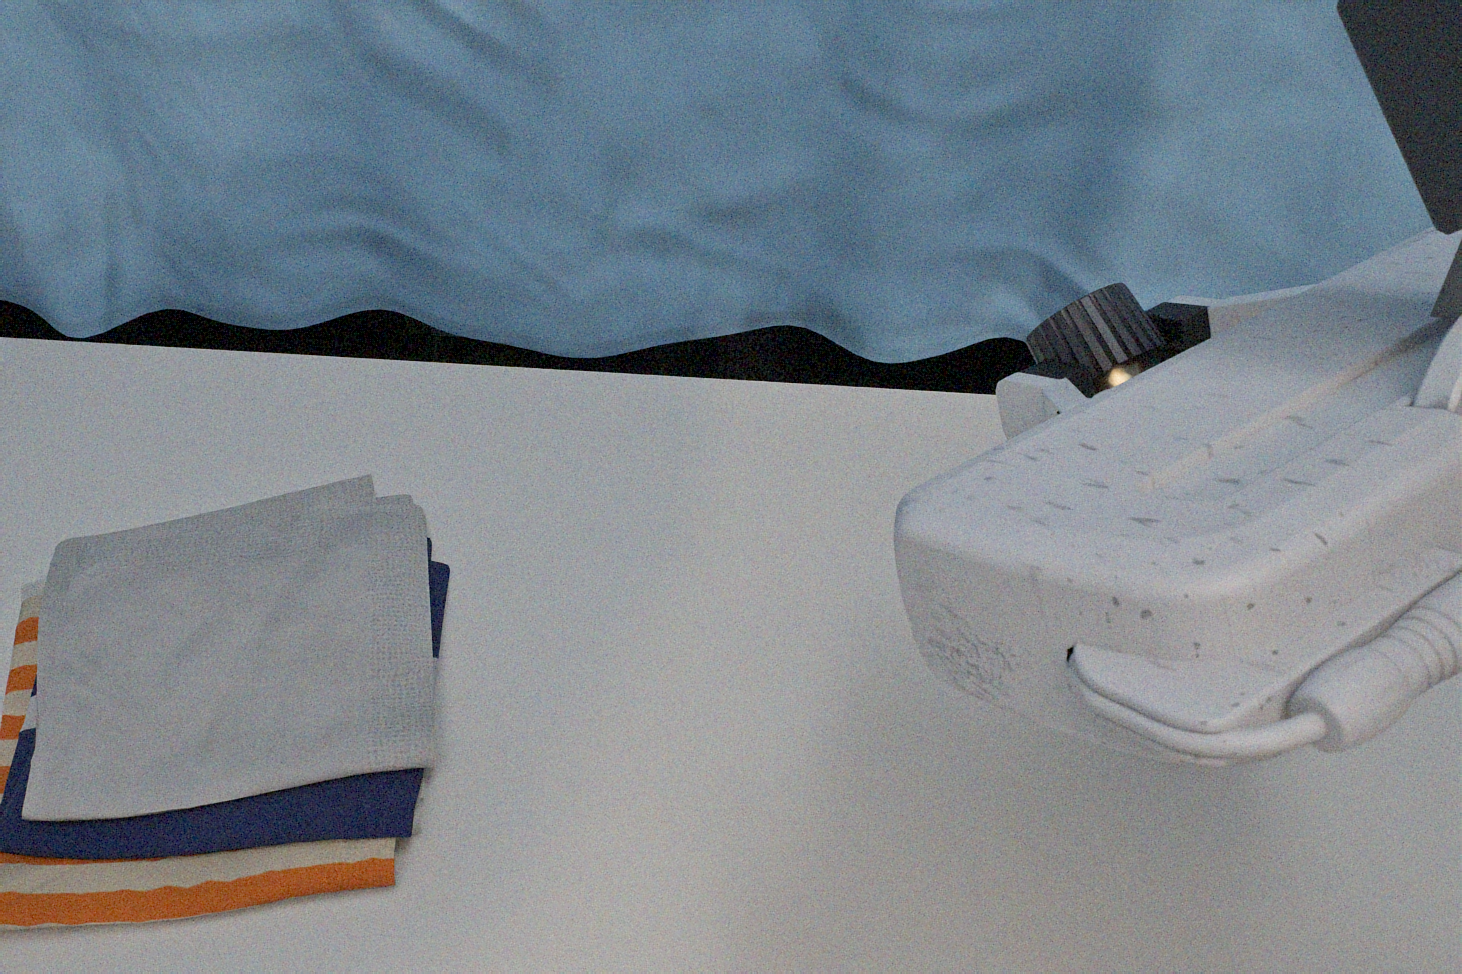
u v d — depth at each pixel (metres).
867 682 0.515
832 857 0.468
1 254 0.625
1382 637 0.190
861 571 0.550
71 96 0.561
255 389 0.617
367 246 0.623
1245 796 0.484
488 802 0.481
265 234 0.600
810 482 0.581
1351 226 0.543
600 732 0.500
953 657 0.237
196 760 0.471
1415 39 0.203
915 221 0.566
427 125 0.549
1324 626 0.196
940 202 0.561
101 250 0.615
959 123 0.533
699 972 0.441
